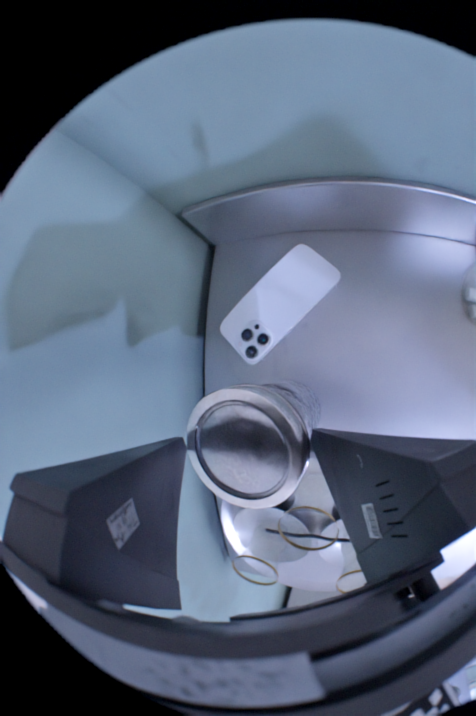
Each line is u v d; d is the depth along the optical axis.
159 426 0.189
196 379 0.258
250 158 0.112
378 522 0.058
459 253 0.198
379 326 0.218
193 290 0.236
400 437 0.073
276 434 0.101
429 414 0.214
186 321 0.231
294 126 0.081
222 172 0.123
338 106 0.061
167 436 0.200
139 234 0.131
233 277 0.238
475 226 0.155
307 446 0.111
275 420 0.098
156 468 0.062
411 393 0.216
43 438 0.060
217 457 0.107
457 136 0.060
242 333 0.227
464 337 0.204
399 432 0.220
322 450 0.109
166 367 0.202
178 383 0.223
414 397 0.216
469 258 0.196
